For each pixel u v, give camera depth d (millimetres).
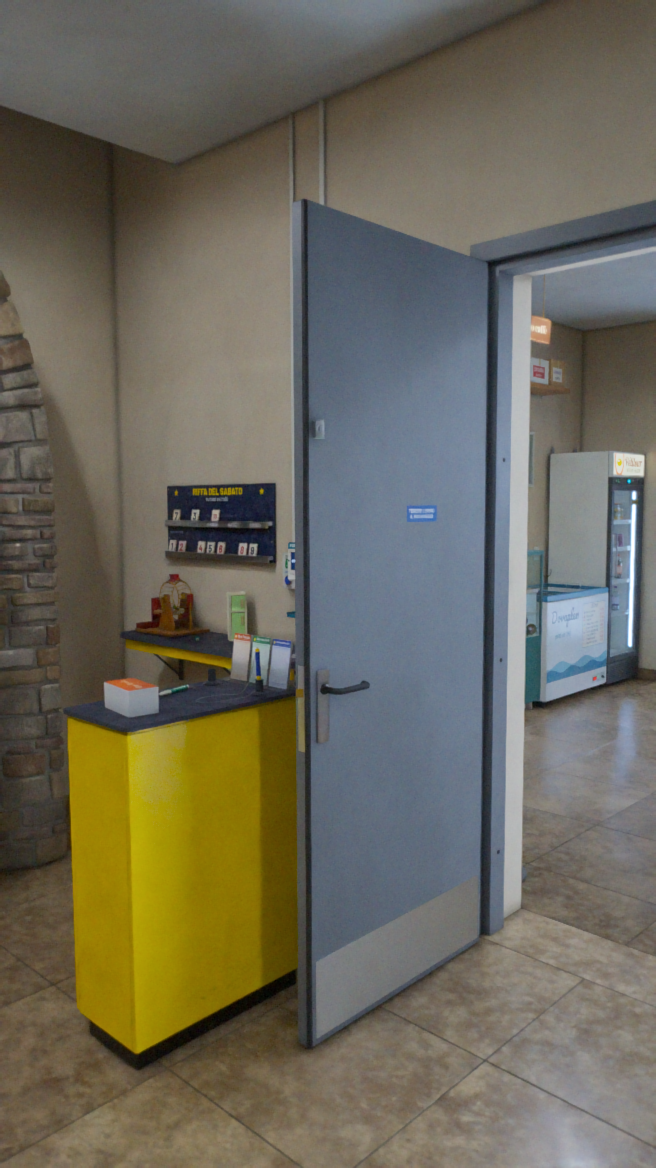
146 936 2386
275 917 2741
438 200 3045
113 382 4457
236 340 3822
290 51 3012
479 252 2941
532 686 3584
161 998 2437
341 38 2929
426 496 2715
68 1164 2070
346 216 2380
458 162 2978
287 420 3639
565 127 2703
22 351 3566
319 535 2382
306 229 2271
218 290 3880
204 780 2500
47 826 3798
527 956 3017
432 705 2806
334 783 2490
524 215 2821
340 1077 2380
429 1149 2113
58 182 4173
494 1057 2463
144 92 3307
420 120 3073
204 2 2716
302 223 2269
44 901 3443
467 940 3039
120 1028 2433
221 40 2939
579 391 7937
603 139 2623
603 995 2771
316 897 2465
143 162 4190
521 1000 2745
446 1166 2058
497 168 2876
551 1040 2540
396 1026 2611
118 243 4379
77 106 3421
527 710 6590
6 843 3719
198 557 4053
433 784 2837
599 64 2615
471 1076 2382
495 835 3138
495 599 3041
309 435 2331
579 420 7970
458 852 2966
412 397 2635
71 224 4235
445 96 2994
